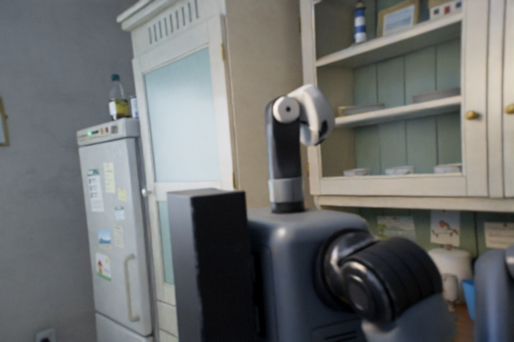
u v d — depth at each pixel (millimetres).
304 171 1564
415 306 526
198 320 629
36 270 2425
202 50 1410
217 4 1348
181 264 705
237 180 1360
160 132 1682
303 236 618
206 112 1432
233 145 1349
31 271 2410
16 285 2367
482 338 701
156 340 1902
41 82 2438
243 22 1368
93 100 2615
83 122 2576
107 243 2061
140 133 1832
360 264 542
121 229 1923
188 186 1557
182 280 709
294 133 740
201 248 615
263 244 663
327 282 607
